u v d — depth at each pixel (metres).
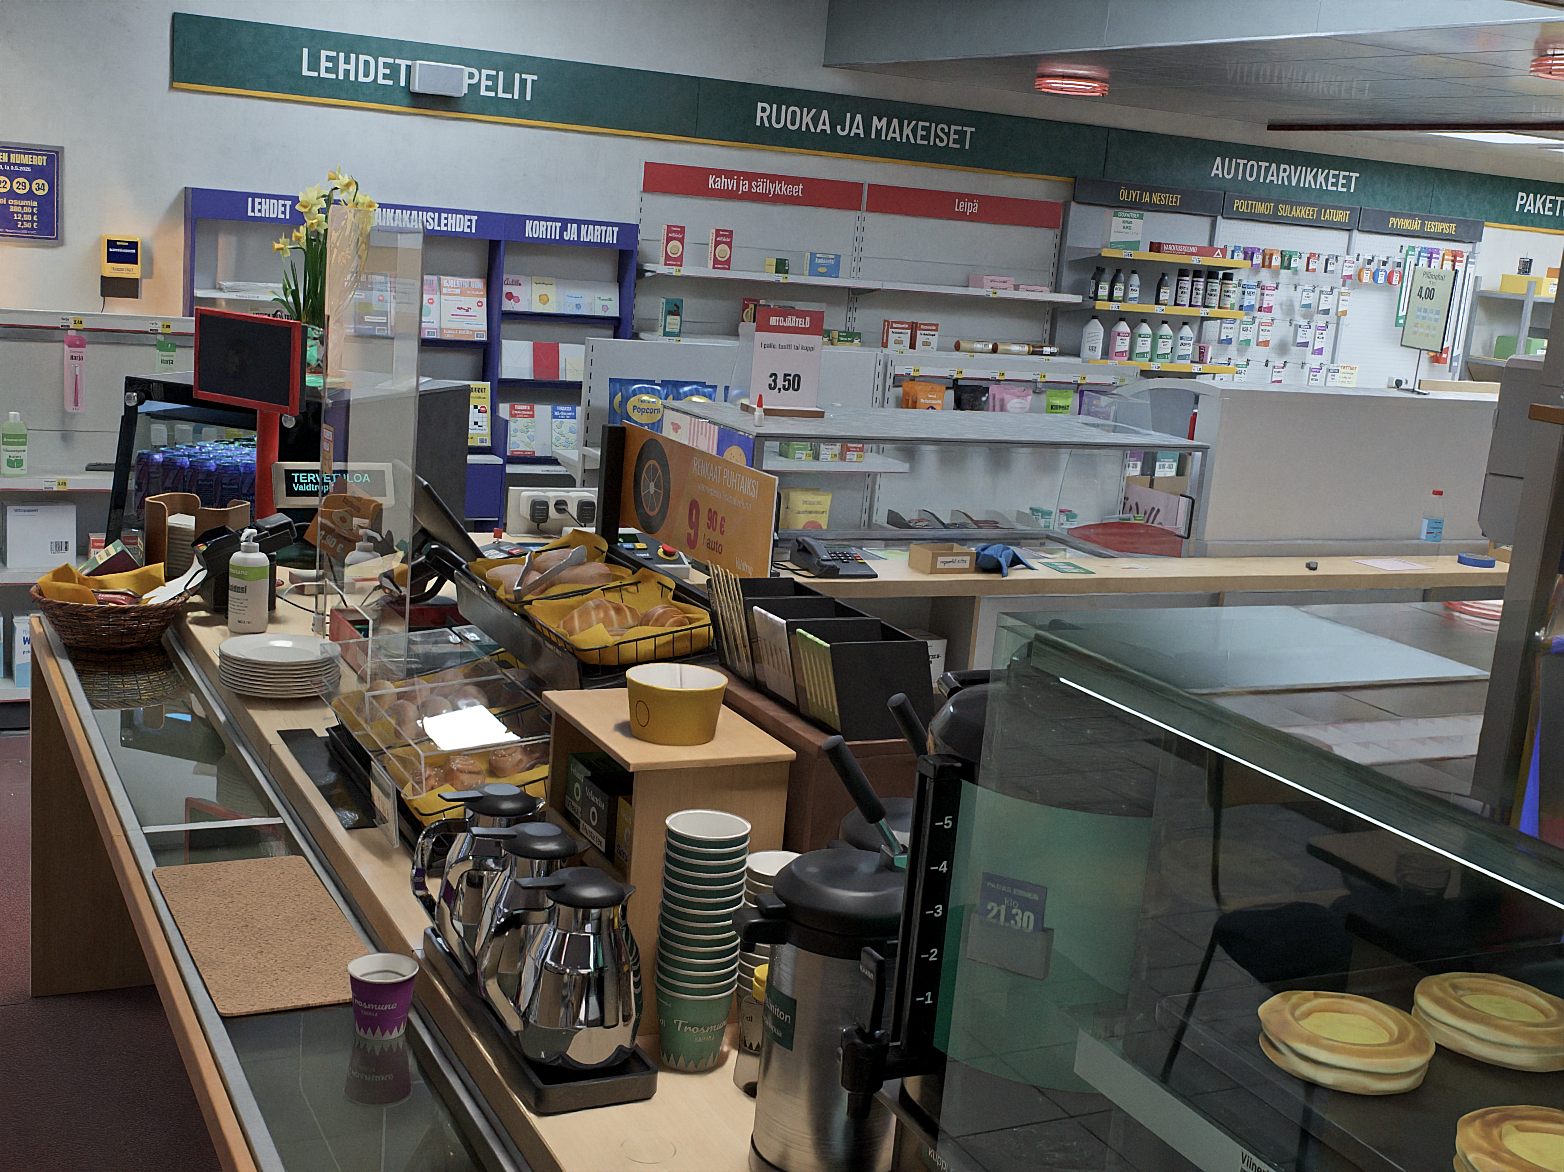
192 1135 3.496
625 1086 1.851
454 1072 2.018
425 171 8.178
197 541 3.669
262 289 7.748
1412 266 10.745
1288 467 5.587
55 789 3.927
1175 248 9.679
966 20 7.775
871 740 2.022
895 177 9.234
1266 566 5.397
